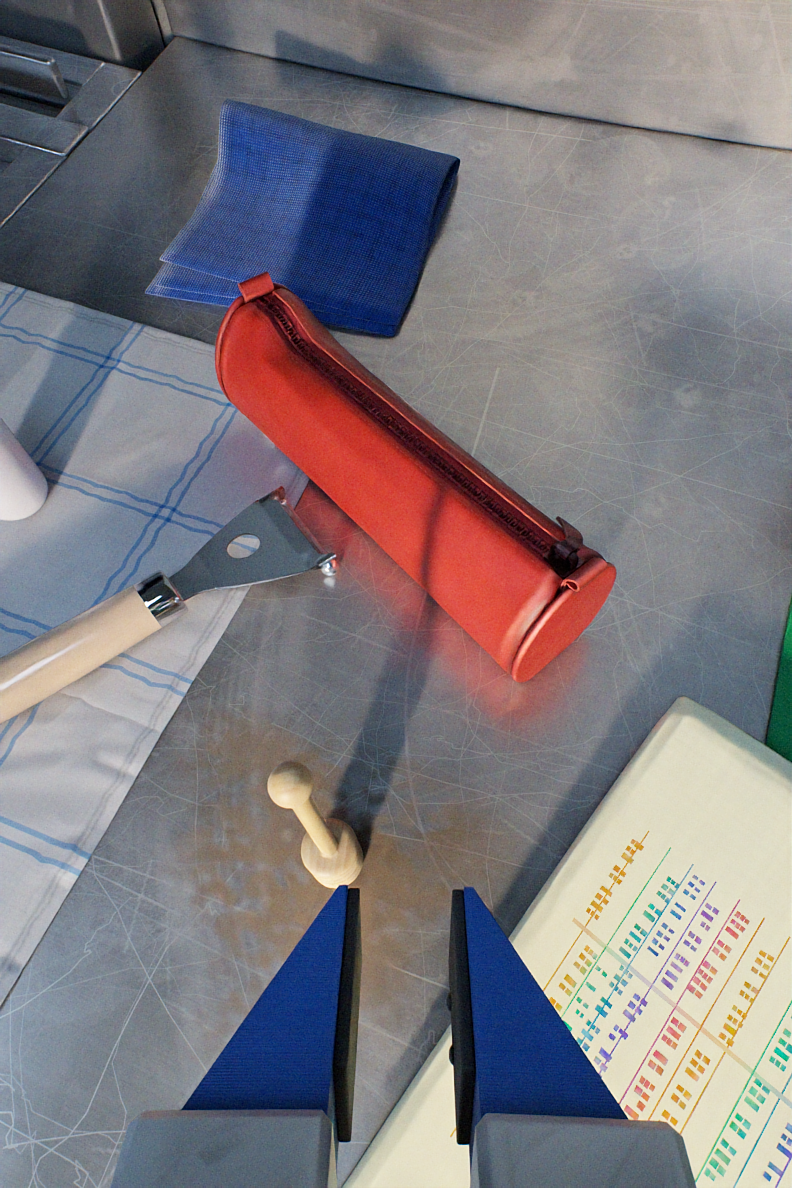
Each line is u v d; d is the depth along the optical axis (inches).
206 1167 3.82
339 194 18.21
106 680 13.47
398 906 11.51
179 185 19.95
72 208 19.67
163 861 12.02
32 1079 10.81
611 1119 4.04
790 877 10.89
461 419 15.97
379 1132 10.09
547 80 19.90
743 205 18.47
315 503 15.13
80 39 22.71
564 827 11.95
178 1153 3.87
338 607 13.99
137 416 16.35
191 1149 3.88
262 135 18.86
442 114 20.80
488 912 5.13
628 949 10.63
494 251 18.29
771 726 12.45
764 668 13.03
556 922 10.84
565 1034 4.48
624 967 10.54
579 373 16.38
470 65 20.32
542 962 10.64
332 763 12.60
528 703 12.93
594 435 15.58
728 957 10.51
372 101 21.21
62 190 20.01
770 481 14.81
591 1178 3.79
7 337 17.61
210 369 16.93
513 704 12.93
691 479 14.94
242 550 14.61
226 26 22.08
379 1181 9.77
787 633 13.19
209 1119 3.98
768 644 13.24
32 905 11.81
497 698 12.99
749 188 18.73
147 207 19.60
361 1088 10.53
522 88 20.27
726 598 13.69
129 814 12.39
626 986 10.45
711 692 12.87
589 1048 10.18
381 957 11.20
